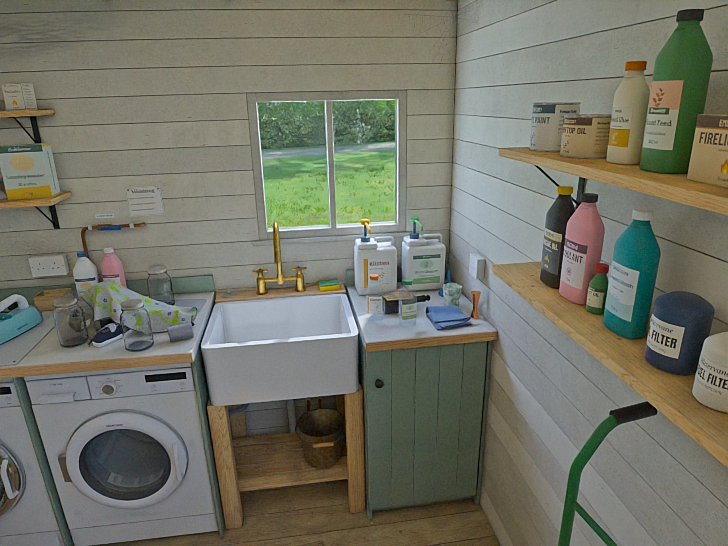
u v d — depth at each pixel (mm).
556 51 1360
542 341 1562
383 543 2050
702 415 728
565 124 1069
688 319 802
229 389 1893
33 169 1910
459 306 2145
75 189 2094
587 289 1116
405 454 2058
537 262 1433
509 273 1348
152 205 2164
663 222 1009
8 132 1982
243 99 2082
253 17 1987
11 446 1829
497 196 1830
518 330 1730
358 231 2352
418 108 2205
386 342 1853
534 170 1537
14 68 1912
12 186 1914
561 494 1499
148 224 2189
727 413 731
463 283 2273
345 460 2311
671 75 787
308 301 2274
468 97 2046
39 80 1939
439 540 2058
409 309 1935
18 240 2124
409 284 1908
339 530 2119
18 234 2116
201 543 2061
